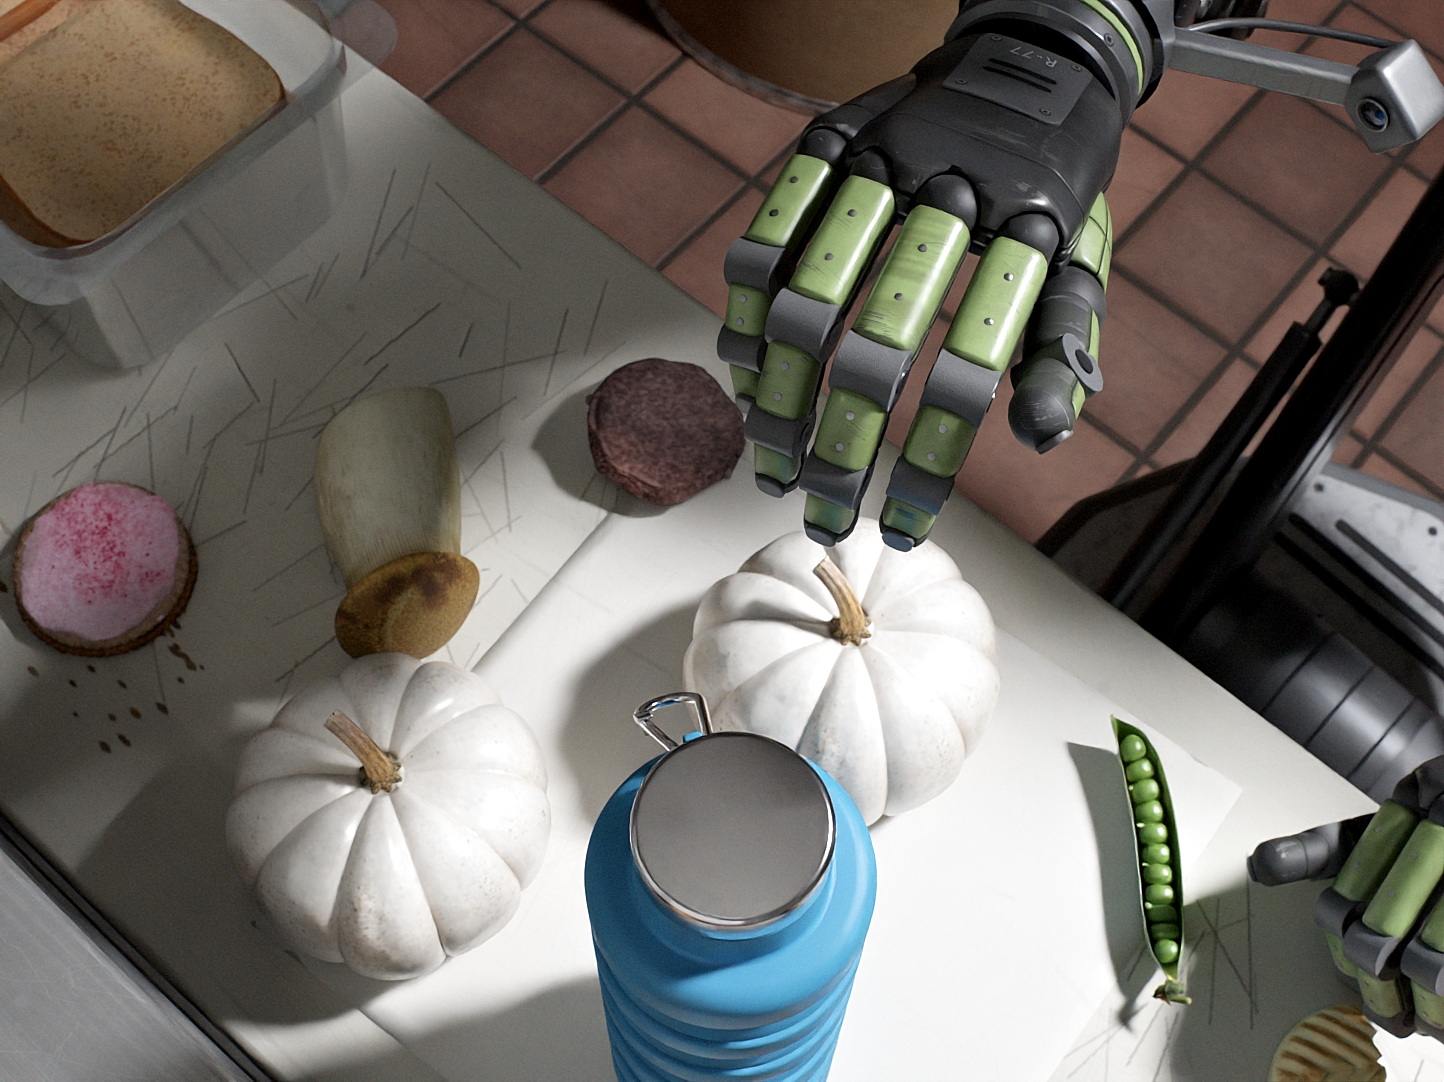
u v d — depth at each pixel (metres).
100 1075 0.576
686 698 0.558
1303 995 0.695
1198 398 1.892
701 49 2.039
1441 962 0.618
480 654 0.744
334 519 0.718
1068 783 0.729
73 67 0.782
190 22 0.795
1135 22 0.587
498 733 0.668
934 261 0.505
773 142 2.008
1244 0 0.877
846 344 0.498
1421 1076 0.683
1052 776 0.730
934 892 0.708
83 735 0.723
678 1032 0.531
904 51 1.929
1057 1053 0.683
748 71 2.019
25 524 0.761
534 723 0.732
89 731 0.724
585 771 0.724
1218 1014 0.691
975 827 0.719
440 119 0.855
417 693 0.665
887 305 0.501
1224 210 1.992
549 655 0.744
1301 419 1.284
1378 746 1.340
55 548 0.745
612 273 0.822
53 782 0.714
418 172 0.842
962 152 0.520
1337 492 1.561
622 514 0.772
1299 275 1.962
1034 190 0.513
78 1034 0.582
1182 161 2.020
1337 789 0.731
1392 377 1.909
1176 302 1.939
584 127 2.009
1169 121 2.041
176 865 0.702
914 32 1.904
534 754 0.677
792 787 0.487
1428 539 1.545
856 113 0.541
